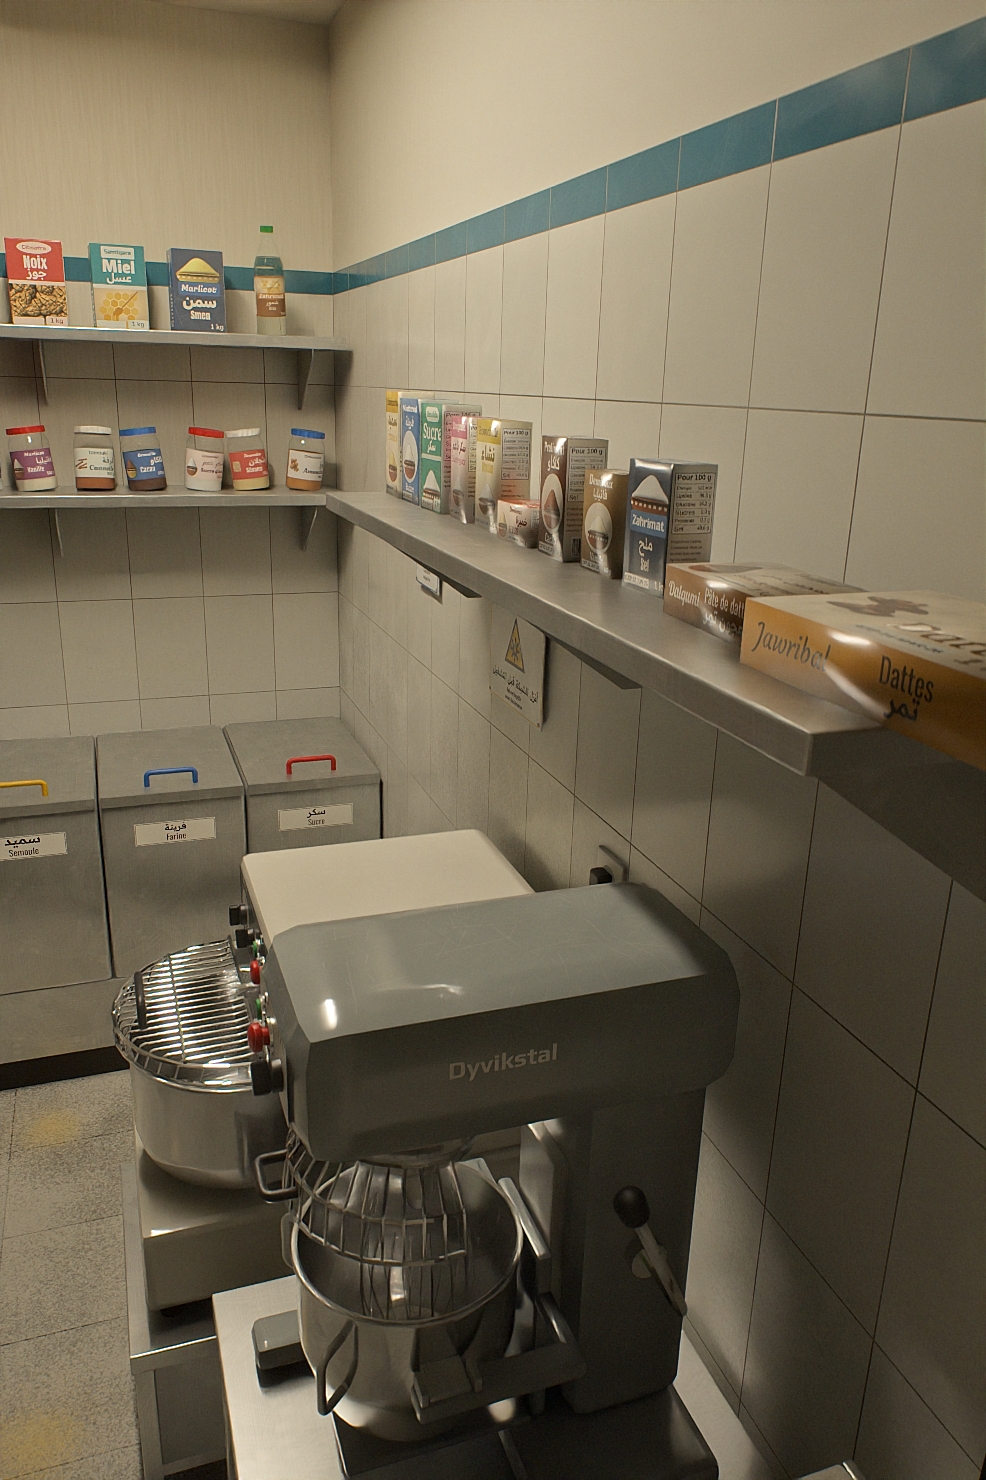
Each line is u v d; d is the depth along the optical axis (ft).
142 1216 5.667
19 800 8.846
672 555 3.494
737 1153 4.428
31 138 8.993
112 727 10.645
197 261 9.168
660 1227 4.036
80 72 8.970
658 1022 3.608
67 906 9.143
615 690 5.153
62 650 10.276
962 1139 3.200
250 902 5.947
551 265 5.455
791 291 3.643
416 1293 4.541
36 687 10.297
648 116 4.438
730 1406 4.541
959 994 3.164
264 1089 3.408
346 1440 4.080
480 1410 4.214
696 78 4.082
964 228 2.917
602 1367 4.157
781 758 2.308
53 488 9.581
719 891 4.397
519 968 3.586
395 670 9.061
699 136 4.094
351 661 10.662
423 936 3.775
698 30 4.044
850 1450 3.853
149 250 9.523
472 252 6.517
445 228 6.951
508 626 6.324
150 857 9.256
